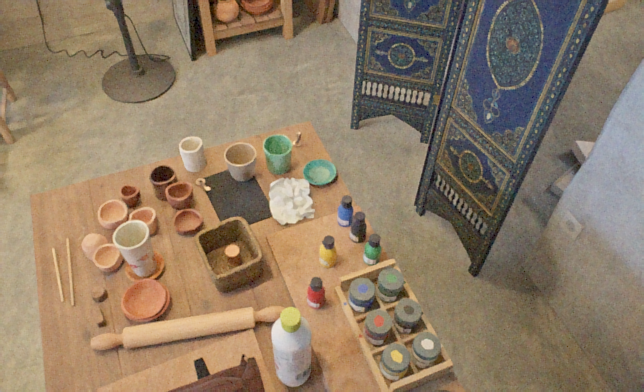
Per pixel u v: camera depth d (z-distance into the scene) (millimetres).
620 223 1722
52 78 3052
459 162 2051
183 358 1246
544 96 1551
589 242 1882
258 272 1370
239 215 1519
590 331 2012
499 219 1963
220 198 1556
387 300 1292
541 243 2139
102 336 1251
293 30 3369
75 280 1389
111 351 1271
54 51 3207
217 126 2825
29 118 2846
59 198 1555
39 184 2565
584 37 1360
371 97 2637
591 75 3129
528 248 2371
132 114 2875
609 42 3334
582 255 1934
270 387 1207
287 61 3174
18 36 3178
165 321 1277
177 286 1381
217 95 2978
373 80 2551
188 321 1270
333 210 1540
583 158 2601
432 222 2453
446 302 2201
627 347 1850
